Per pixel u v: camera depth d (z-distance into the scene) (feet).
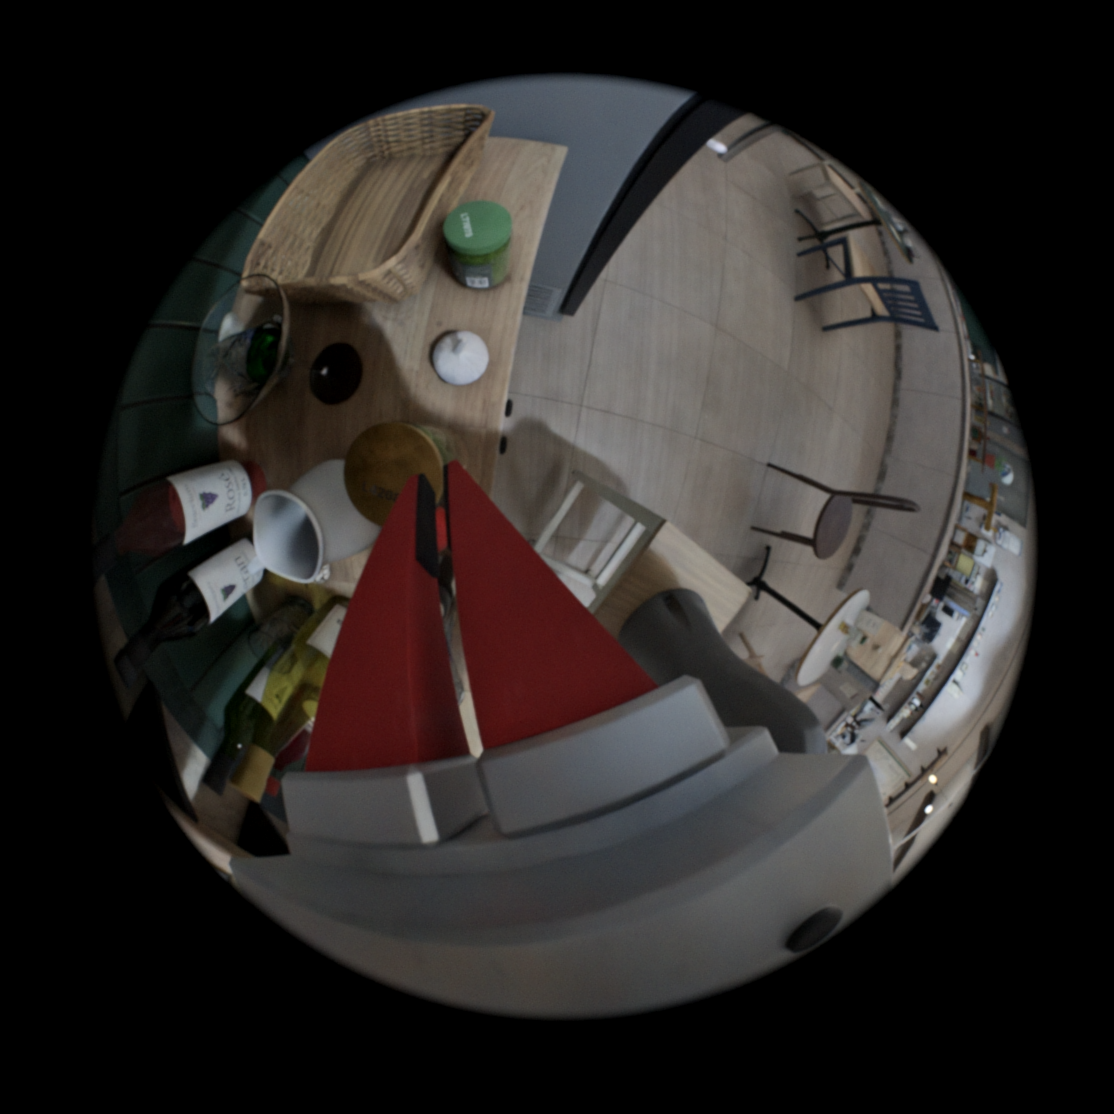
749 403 3.971
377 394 0.845
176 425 0.406
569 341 3.194
